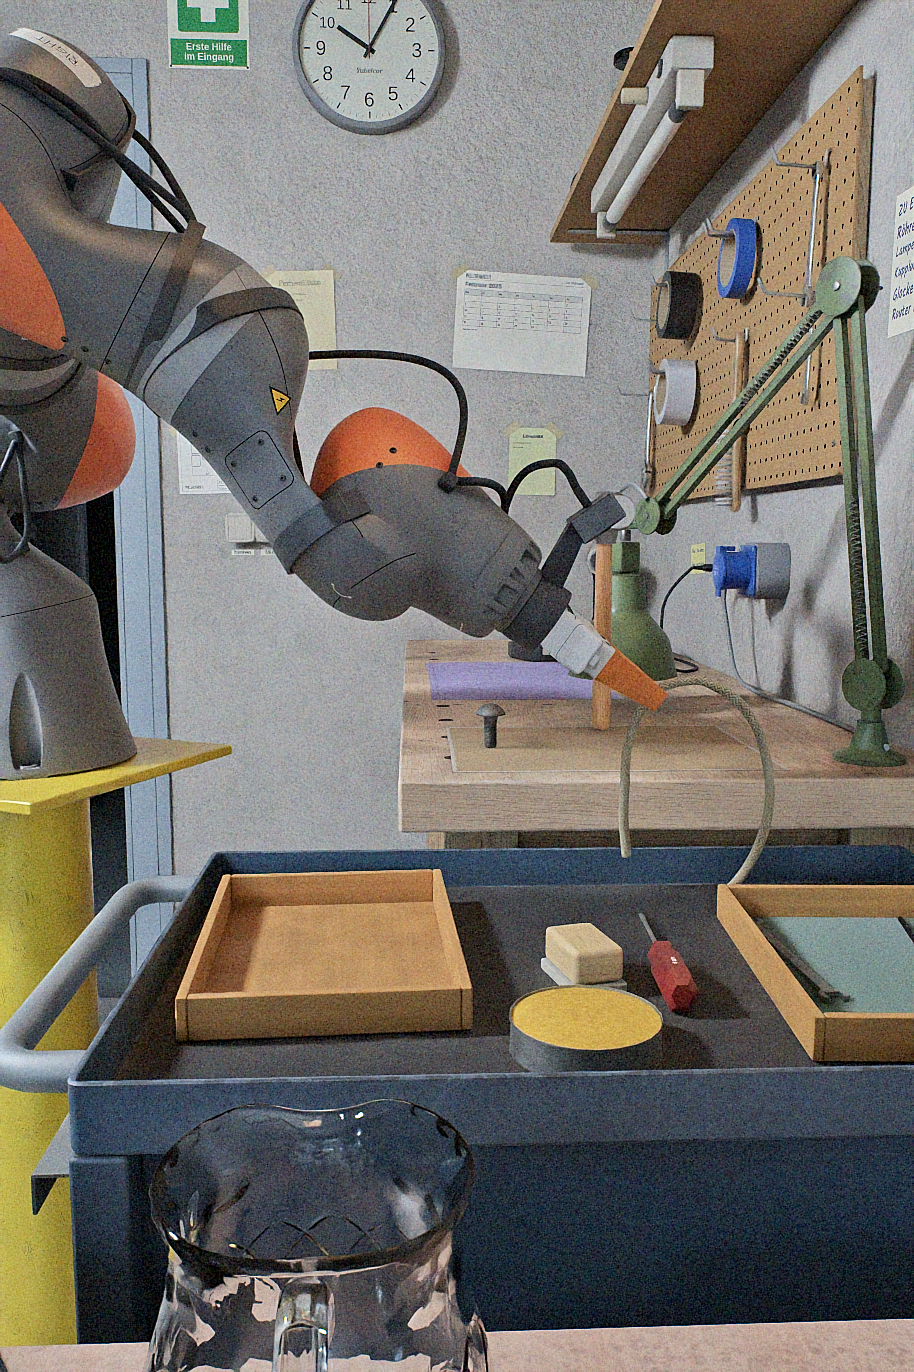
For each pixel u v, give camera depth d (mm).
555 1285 608
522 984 758
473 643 2407
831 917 881
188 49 2332
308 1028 671
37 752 1158
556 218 2414
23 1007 657
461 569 870
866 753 1101
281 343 825
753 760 1113
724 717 1393
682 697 1573
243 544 2472
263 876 904
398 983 749
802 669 1509
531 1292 608
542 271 2427
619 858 979
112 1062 625
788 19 1359
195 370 812
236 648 2501
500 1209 601
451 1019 679
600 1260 608
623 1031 633
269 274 2396
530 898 942
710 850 982
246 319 814
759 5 1324
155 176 2363
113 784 1139
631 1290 611
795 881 990
